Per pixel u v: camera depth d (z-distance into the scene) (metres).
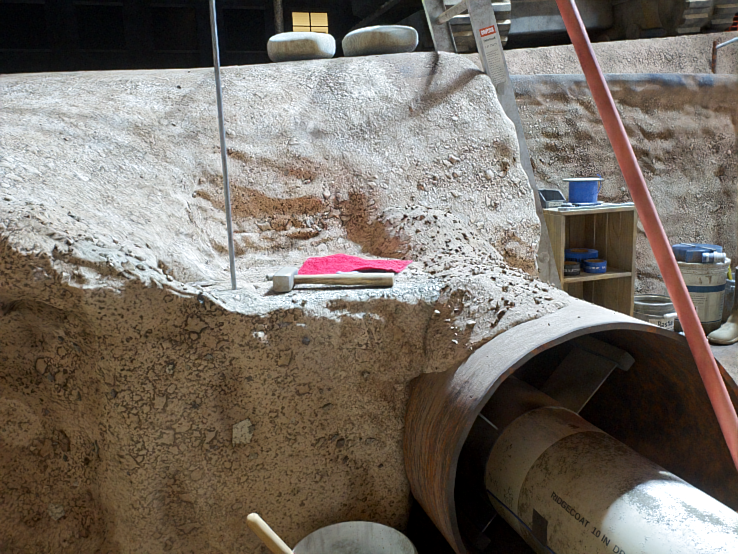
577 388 1.545
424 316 1.382
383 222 1.858
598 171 3.490
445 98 2.116
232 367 1.263
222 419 1.271
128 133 1.753
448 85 2.141
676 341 1.244
